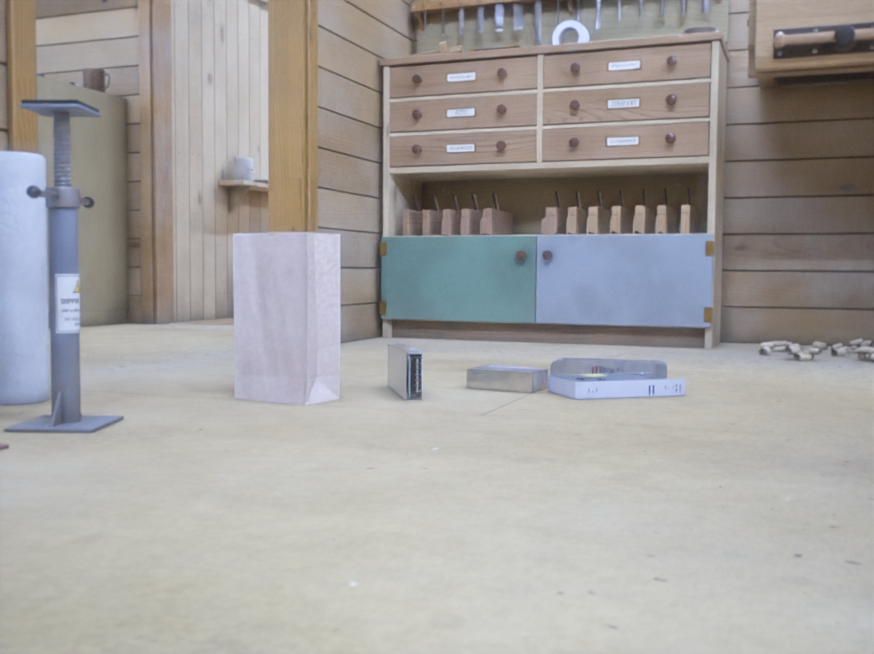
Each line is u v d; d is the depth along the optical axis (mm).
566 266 2860
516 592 642
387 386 1792
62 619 586
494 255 2940
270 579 665
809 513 861
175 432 1266
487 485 964
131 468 1034
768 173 2939
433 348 2695
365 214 3011
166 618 589
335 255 1578
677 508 875
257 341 1579
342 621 586
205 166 4152
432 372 2049
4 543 748
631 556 726
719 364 2279
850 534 792
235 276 1587
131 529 791
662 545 756
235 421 1362
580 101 2836
